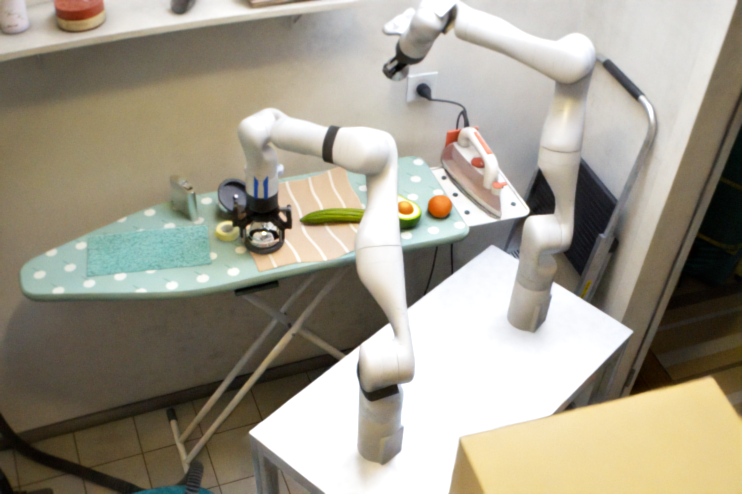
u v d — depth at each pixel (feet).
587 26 7.539
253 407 9.535
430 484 6.192
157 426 9.226
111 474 8.793
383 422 5.866
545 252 6.521
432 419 6.544
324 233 7.113
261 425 6.323
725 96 6.441
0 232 6.822
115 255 6.686
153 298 6.546
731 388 10.555
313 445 6.272
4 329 7.626
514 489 1.788
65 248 6.685
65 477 8.698
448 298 7.340
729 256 10.883
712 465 1.887
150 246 6.789
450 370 6.857
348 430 6.390
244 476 8.985
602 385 7.855
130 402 9.137
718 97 6.420
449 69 7.476
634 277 7.951
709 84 6.269
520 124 8.335
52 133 6.349
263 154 6.015
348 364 6.771
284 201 7.306
